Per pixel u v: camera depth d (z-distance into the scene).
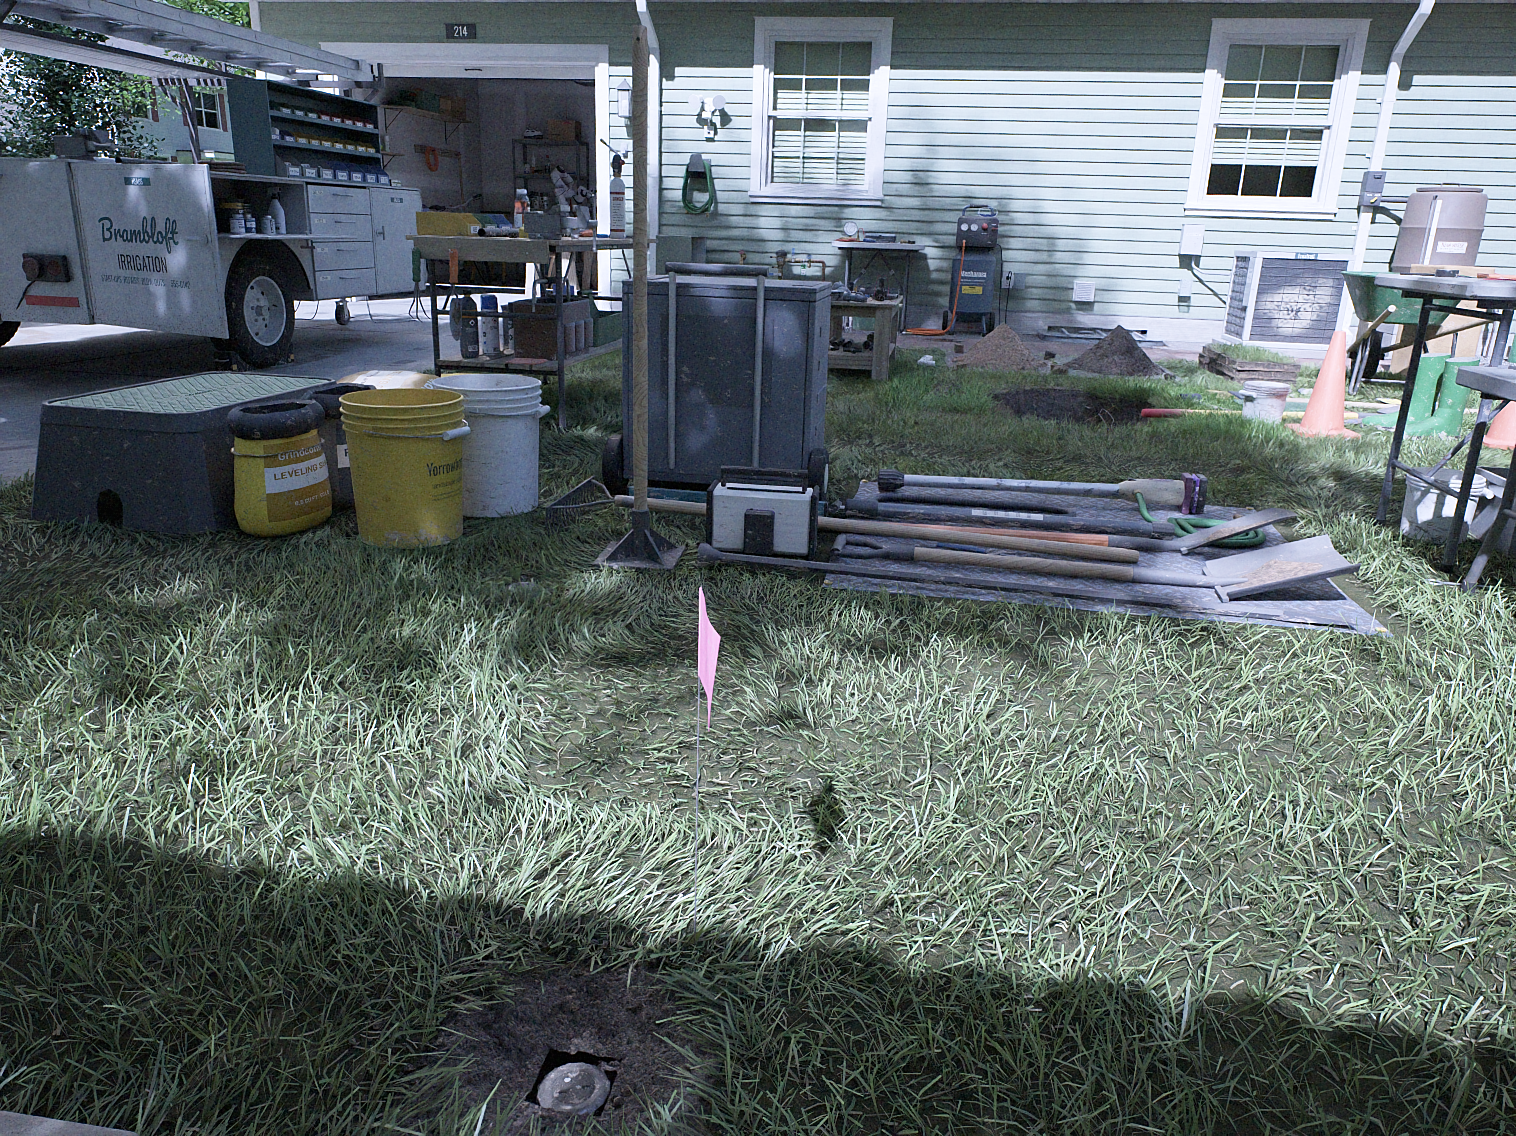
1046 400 5.944
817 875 1.398
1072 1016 1.161
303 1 9.513
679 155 9.343
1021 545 2.813
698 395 3.184
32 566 2.482
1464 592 2.629
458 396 2.788
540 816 1.514
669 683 1.968
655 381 3.198
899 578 2.535
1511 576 2.795
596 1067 1.120
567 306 4.315
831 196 9.185
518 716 1.803
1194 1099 1.054
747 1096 1.033
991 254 8.835
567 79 9.551
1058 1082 1.069
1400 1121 1.036
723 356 3.136
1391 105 8.246
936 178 9.033
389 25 9.444
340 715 1.771
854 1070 1.076
